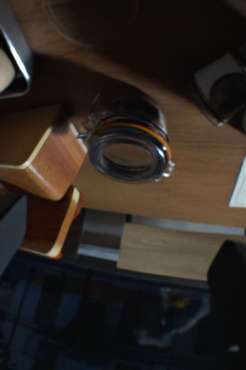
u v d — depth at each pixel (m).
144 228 0.807
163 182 0.346
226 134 0.230
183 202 0.384
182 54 0.169
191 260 0.726
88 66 0.204
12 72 0.203
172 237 0.774
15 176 0.248
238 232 0.798
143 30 0.160
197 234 0.752
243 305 0.058
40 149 0.231
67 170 0.277
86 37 0.178
